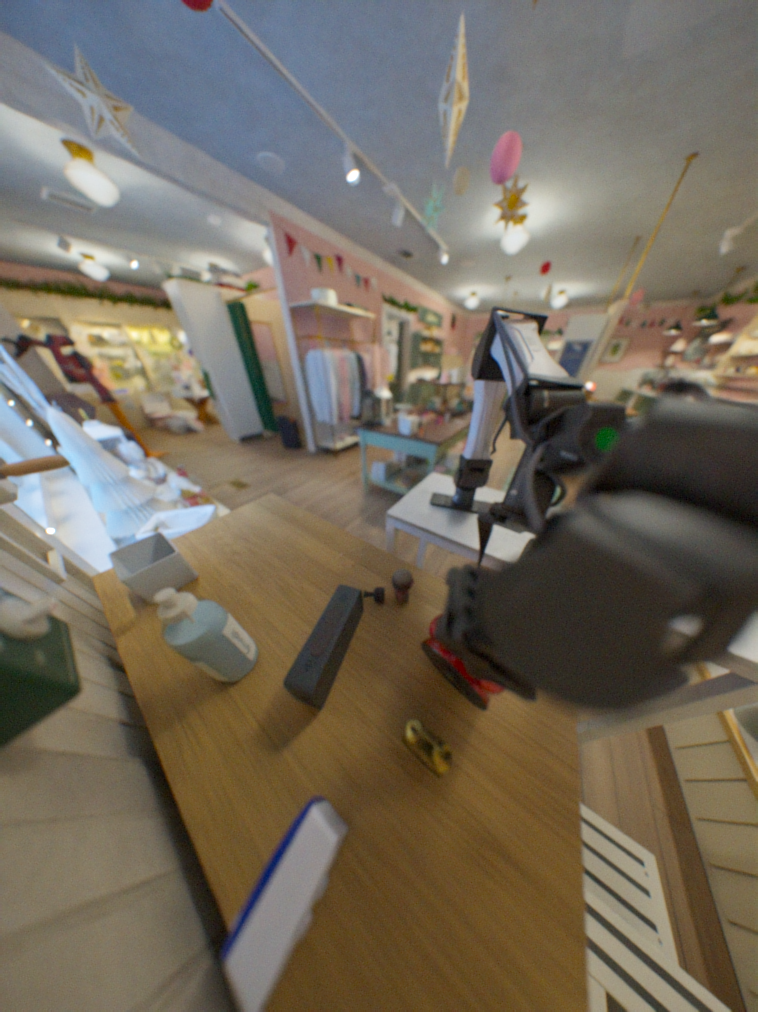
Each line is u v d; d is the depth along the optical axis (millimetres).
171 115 1332
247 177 1802
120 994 126
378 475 2321
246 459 3281
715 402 89
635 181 1752
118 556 429
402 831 215
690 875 617
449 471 2543
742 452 77
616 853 522
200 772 244
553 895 188
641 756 817
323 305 2418
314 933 174
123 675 362
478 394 477
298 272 2461
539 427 252
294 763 252
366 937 173
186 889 199
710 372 3601
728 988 497
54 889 135
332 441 3508
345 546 561
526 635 85
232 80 1163
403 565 512
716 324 3896
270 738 269
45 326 3717
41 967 112
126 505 860
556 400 261
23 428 1201
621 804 724
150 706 291
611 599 64
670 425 92
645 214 2124
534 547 137
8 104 1088
